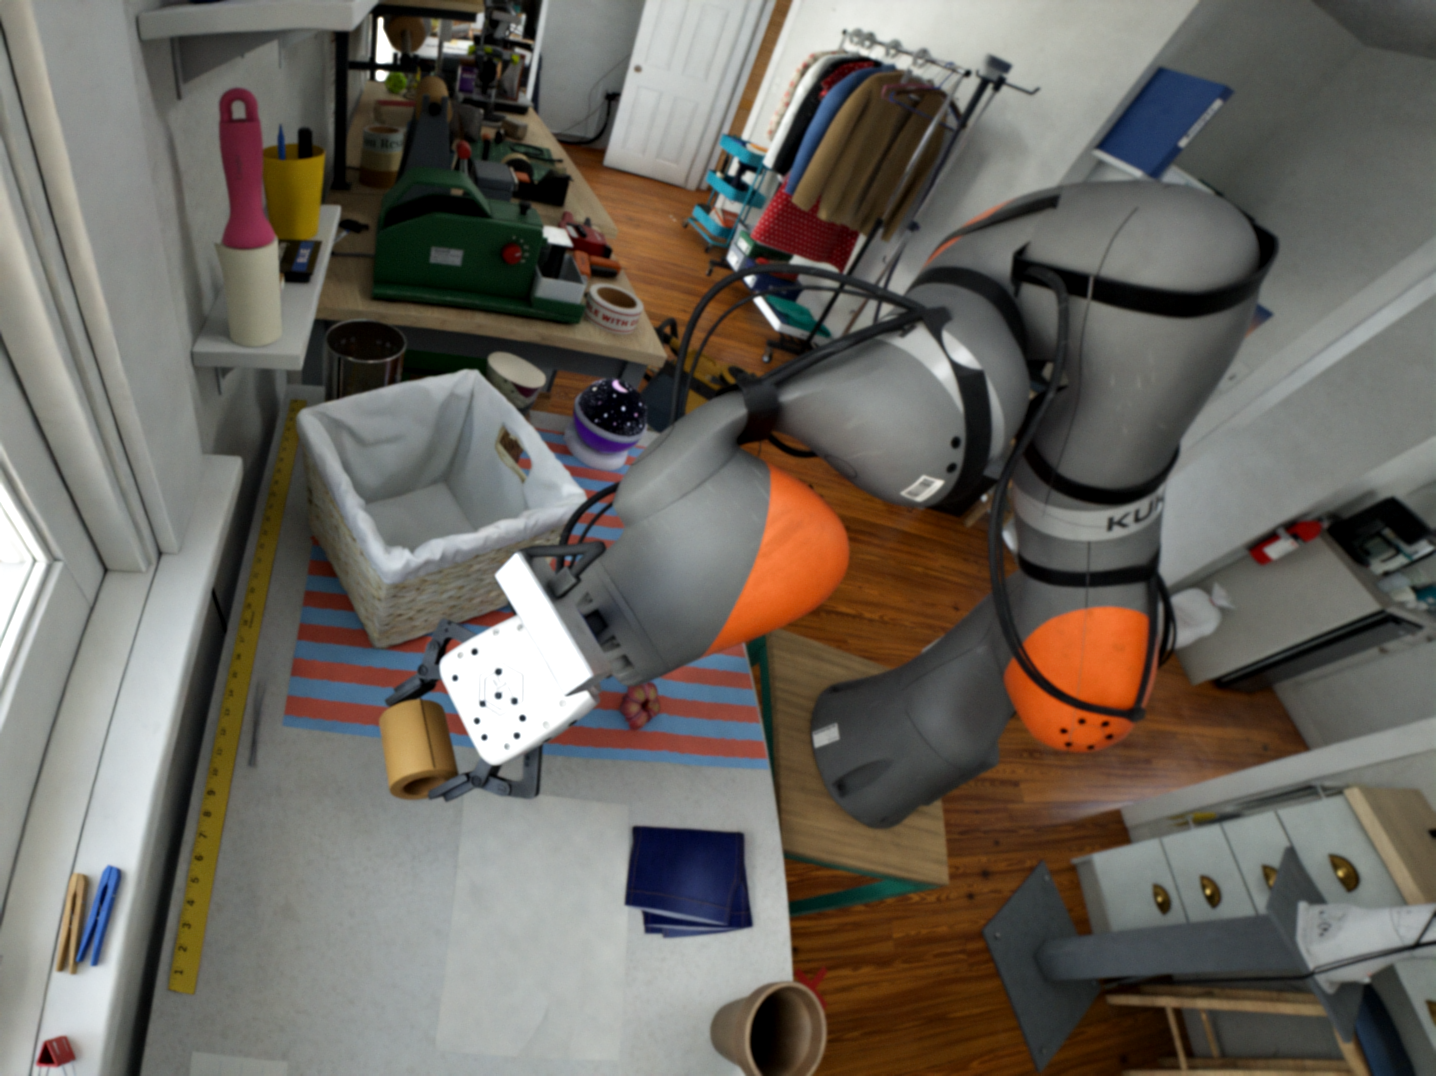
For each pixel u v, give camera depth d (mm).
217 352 530
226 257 454
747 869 594
